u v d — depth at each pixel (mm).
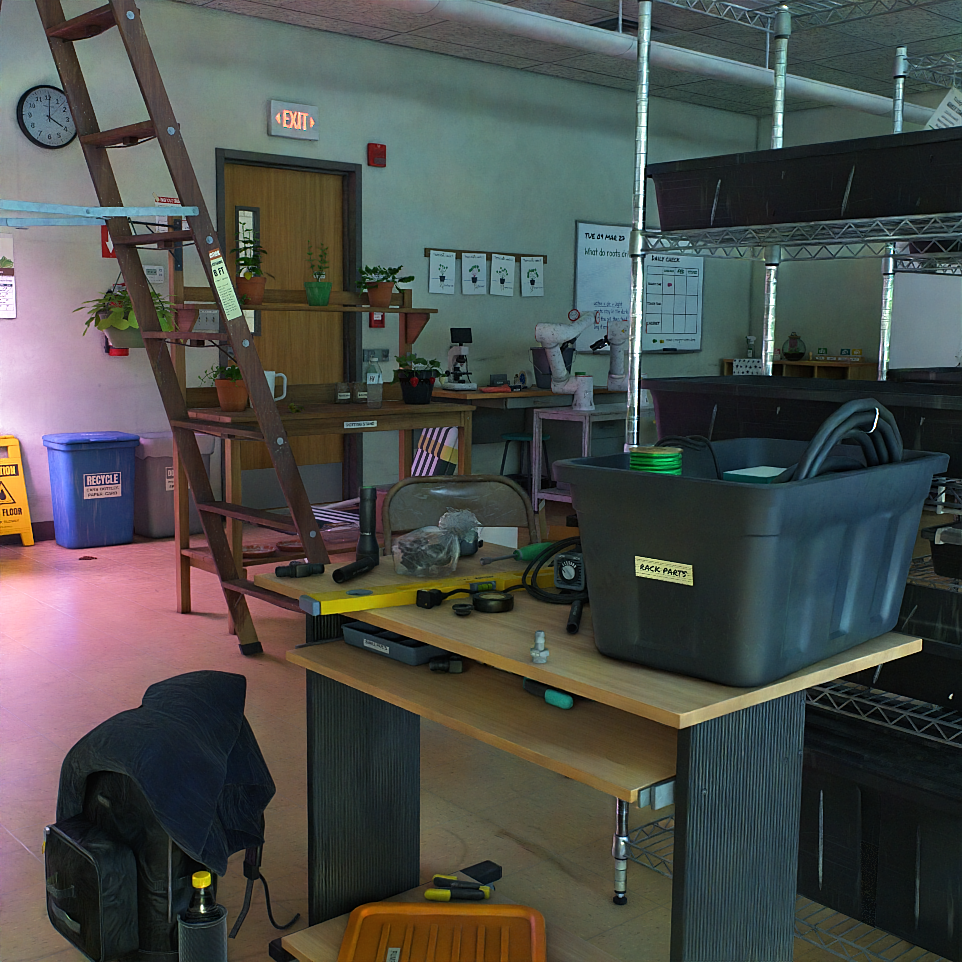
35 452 6415
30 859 2666
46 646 4394
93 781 2245
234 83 6934
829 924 2417
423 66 7792
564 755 1561
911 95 9035
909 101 9051
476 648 1629
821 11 2466
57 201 6344
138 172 6617
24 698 3792
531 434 8082
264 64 7046
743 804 1537
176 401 3945
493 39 7450
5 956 2260
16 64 6131
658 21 6963
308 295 5021
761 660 1442
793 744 1597
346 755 2170
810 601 1505
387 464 7956
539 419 7498
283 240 7387
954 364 8210
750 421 2204
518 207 8460
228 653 4329
